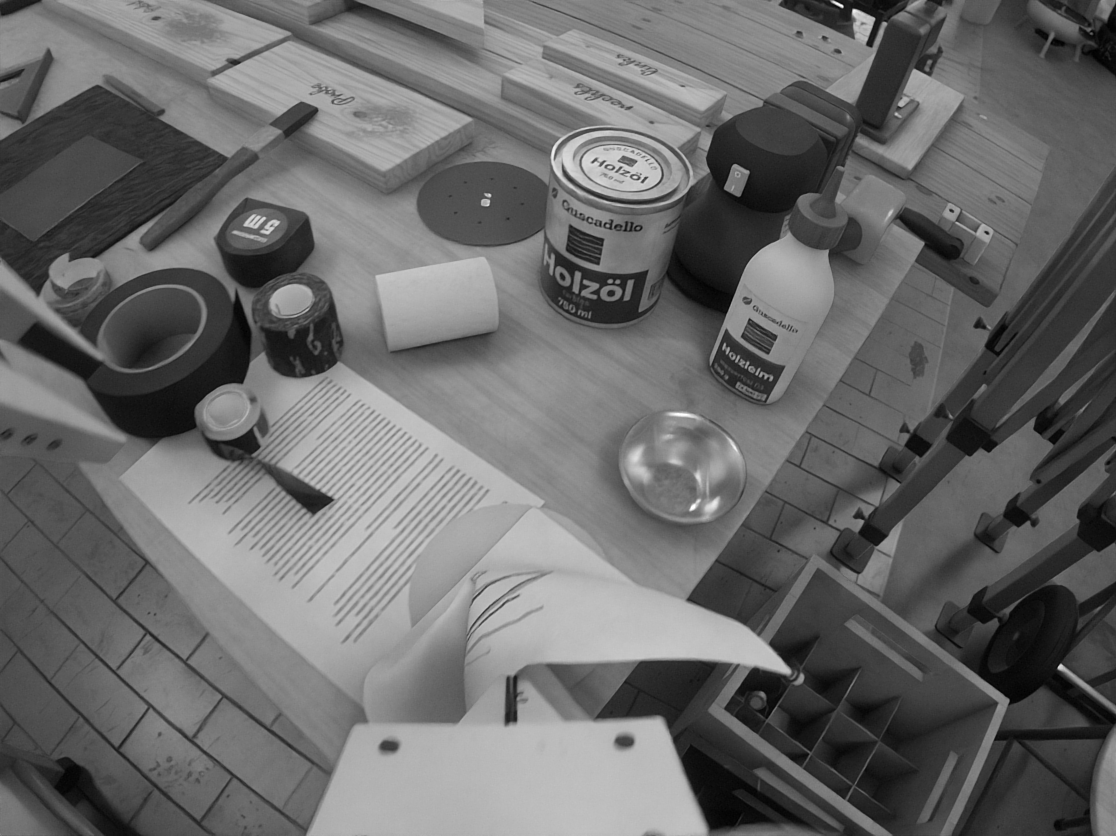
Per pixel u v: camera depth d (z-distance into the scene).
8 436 0.161
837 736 1.062
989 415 0.917
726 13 1.001
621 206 0.432
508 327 0.522
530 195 0.613
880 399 1.579
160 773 0.980
